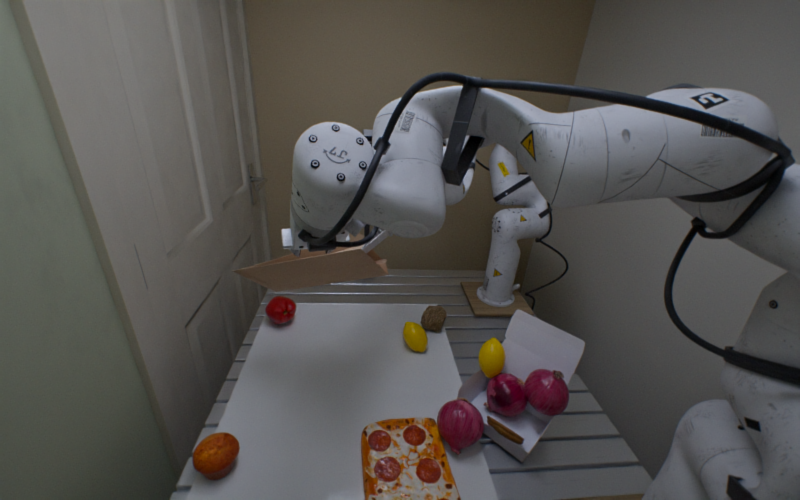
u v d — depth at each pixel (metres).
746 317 0.790
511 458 0.687
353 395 0.791
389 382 0.833
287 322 1.004
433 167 0.331
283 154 1.455
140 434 0.698
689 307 0.927
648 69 1.075
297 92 1.358
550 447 0.714
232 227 1.184
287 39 1.278
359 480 0.625
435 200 0.324
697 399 0.900
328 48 1.304
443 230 1.688
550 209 1.071
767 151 0.259
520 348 0.808
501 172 1.059
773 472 0.309
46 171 0.479
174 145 0.815
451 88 0.332
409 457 0.657
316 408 0.753
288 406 0.753
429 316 1.009
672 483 0.455
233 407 0.741
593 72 1.332
